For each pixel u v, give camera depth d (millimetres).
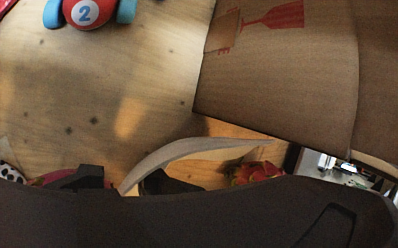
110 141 147
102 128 140
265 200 51
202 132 212
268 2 106
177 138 193
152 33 145
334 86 69
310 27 78
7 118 69
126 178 71
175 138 191
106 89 134
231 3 147
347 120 62
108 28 118
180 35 163
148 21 139
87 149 133
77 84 116
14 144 78
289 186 67
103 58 124
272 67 106
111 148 149
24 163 87
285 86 97
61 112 111
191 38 172
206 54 179
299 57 88
